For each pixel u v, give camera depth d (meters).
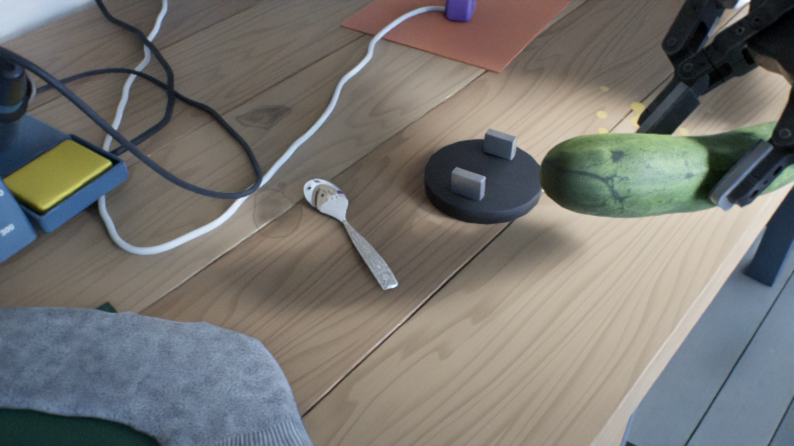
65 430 0.413
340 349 0.459
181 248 0.527
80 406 0.415
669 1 0.807
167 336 0.453
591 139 0.378
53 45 0.745
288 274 0.507
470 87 0.681
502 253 0.520
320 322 0.475
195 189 0.478
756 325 1.636
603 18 0.779
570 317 0.477
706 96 0.667
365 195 0.568
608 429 0.428
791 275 1.752
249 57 0.725
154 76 0.700
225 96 0.673
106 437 0.409
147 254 0.521
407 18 0.778
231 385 0.426
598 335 0.466
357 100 0.666
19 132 0.598
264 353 0.447
